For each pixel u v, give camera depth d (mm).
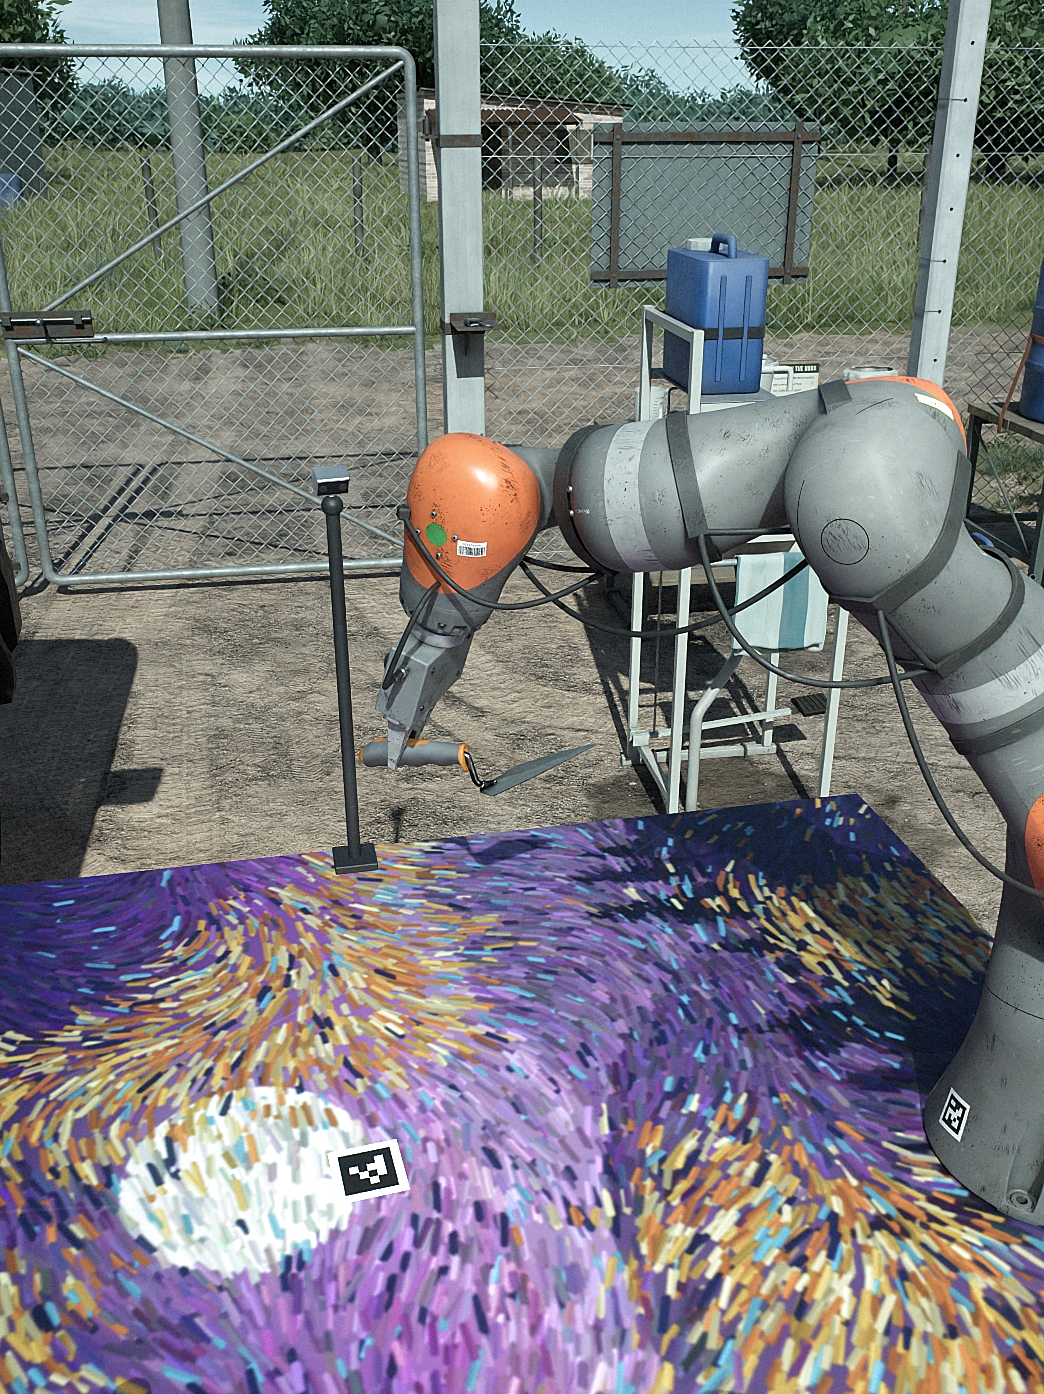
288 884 1775
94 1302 1146
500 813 3545
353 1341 1108
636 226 5004
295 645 4691
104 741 3959
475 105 4587
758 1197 1256
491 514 1184
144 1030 1489
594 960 1612
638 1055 1447
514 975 1584
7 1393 1064
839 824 1923
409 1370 1082
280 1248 1200
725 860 1830
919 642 1034
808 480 991
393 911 1713
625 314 12819
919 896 1743
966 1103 1273
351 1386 1069
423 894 1751
